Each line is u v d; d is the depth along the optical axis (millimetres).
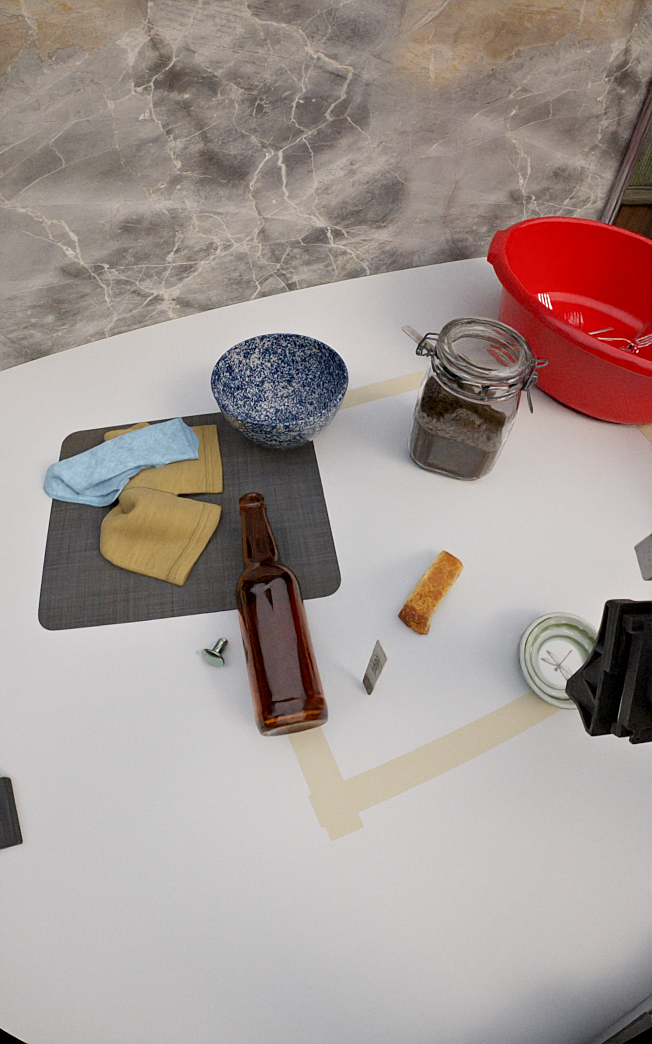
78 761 398
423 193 726
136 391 650
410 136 639
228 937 327
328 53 510
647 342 709
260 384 609
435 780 403
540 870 358
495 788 398
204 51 463
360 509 556
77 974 302
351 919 338
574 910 338
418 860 365
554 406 660
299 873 358
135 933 323
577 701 372
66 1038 275
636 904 337
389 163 664
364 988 308
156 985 303
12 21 371
